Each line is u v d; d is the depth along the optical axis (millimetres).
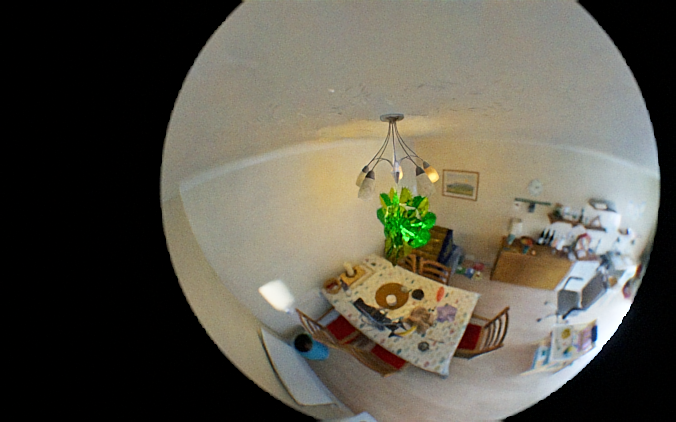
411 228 836
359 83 242
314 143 1114
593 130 242
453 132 1680
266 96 145
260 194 754
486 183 1979
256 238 701
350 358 754
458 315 928
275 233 873
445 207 2524
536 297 1222
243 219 604
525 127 734
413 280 1429
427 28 95
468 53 141
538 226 1575
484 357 675
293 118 344
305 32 59
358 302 799
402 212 787
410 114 614
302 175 1090
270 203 839
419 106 485
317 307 1158
